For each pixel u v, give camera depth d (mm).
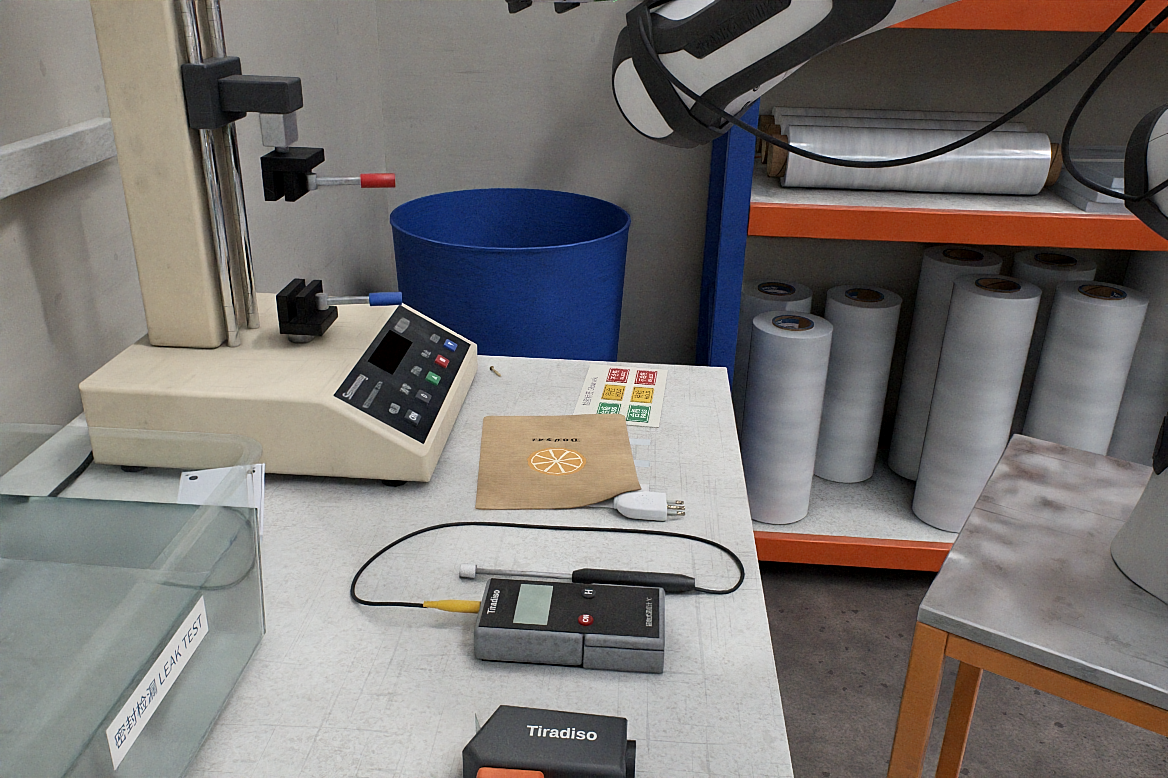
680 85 676
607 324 2049
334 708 709
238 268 1094
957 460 2143
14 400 1029
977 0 1705
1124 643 753
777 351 2059
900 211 1860
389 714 704
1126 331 1975
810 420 2128
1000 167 1933
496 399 1192
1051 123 2272
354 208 2179
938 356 2280
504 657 751
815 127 1974
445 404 1066
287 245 1782
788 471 2164
